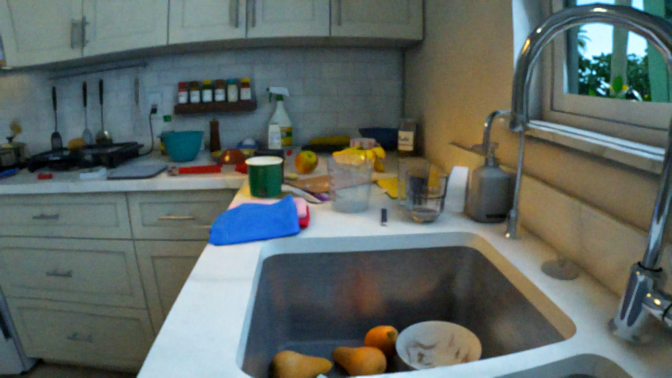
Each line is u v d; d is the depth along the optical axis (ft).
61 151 4.687
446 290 2.434
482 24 2.924
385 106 5.737
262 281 2.146
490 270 2.127
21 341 4.157
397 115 5.787
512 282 1.845
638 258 1.304
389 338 2.014
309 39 4.695
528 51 1.233
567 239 1.875
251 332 1.620
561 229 1.938
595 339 1.150
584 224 1.721
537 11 2.401
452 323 2.473
